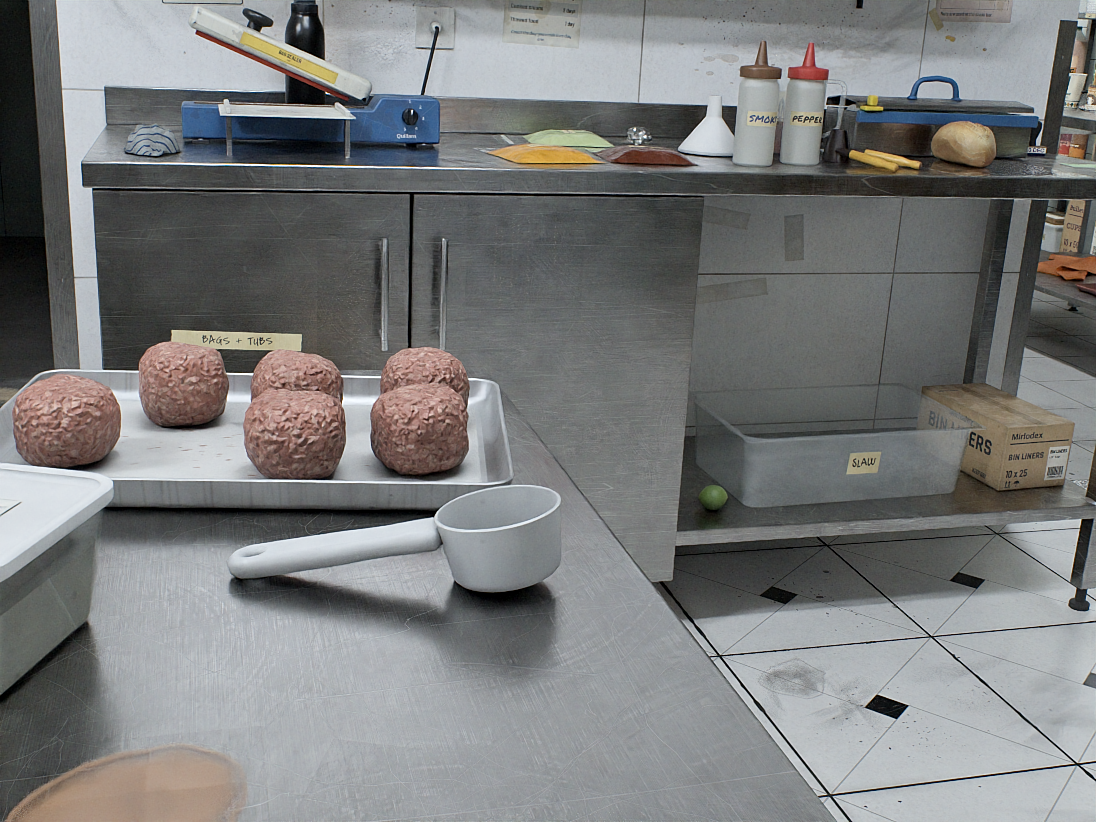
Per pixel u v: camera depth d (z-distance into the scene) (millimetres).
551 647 541
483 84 2537
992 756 2090
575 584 602
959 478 2674
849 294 2897
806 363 2921
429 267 2042
